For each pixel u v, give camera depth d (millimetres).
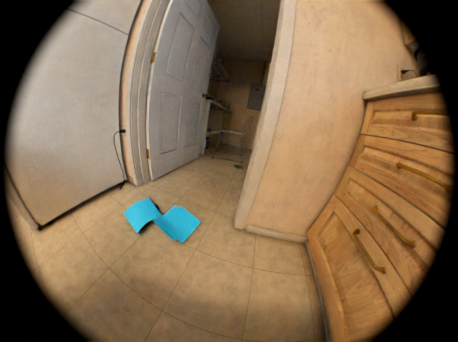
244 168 1640
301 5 188
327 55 262
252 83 2391
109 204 534
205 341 133
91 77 304
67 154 303
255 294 311
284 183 495
